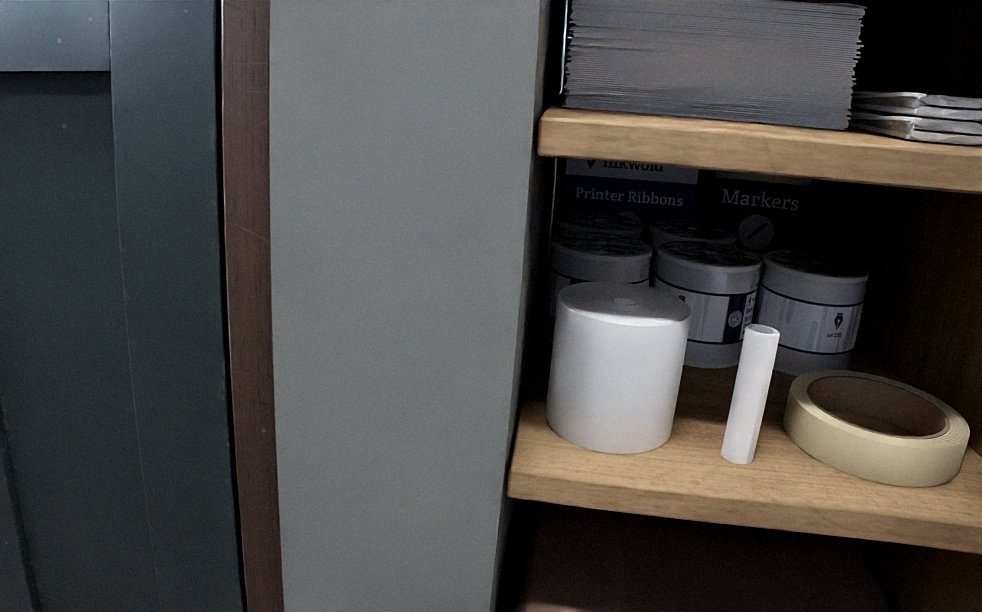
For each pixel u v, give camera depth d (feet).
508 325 1.069
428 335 1.104
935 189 0.896
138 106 1.251
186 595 1.525
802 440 1.211
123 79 1.246
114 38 1.231
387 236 1.082
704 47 1.204
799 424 1.223
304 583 1.293
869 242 1.777
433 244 1.067
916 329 1.474
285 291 1.147
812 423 1.186
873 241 1.751
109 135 1.311
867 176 0.914
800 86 1.215
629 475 1.140
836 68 1.155
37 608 1.706
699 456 1.197
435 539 1.195
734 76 1.199
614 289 1.334
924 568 1.317
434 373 1.118
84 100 1.307
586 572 1.501
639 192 2.136
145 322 1.361
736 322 1.547
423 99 1.018
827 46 1.152
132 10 1.209
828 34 1.145
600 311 1.212
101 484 1.539
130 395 1.449
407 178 1.052
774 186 2.103
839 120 1.179
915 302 1.491
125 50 1.231
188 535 1.474
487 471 1.138
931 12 1.499
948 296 1.352
